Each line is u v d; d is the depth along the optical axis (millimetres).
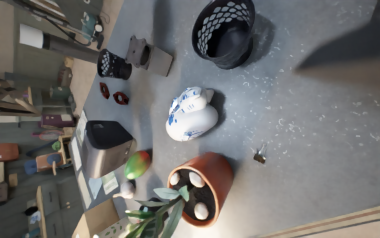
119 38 525
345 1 175
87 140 380
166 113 375
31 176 2192
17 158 2178
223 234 279
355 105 171
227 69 267
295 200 208
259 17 235
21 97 227
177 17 347
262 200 235
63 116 2906
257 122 238
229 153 269
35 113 265
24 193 2023
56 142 2529
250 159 246
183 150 340
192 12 319
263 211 234
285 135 215
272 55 224
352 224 651
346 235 666
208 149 297
